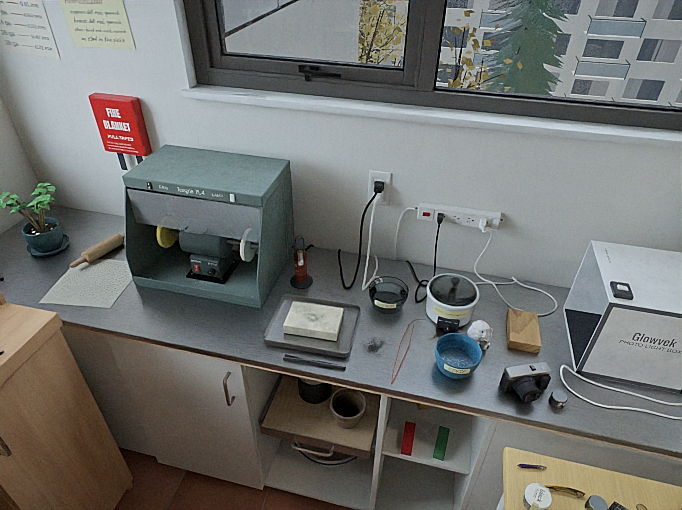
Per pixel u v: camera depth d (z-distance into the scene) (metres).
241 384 1.324
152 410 1.536
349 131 1.373
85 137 1.625
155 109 1.491
